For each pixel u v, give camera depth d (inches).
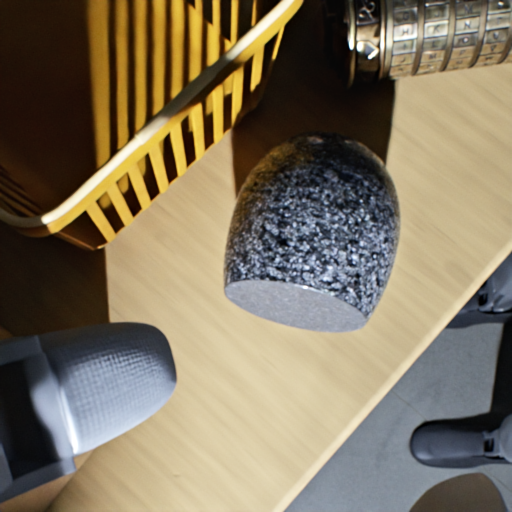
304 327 11.24
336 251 9.21
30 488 4.77
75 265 12.21
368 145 11.97
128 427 5.34
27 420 4.95
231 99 12.30
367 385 11.42
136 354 5.30
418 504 3.63
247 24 12.50
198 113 10.02
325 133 9.90
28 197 11.59
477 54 10.92
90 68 12.56
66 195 12.27
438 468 44.66
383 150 11.93
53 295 12.17
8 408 5.07
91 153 12.33
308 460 11.35
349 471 45.20
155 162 10.31
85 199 9.07
